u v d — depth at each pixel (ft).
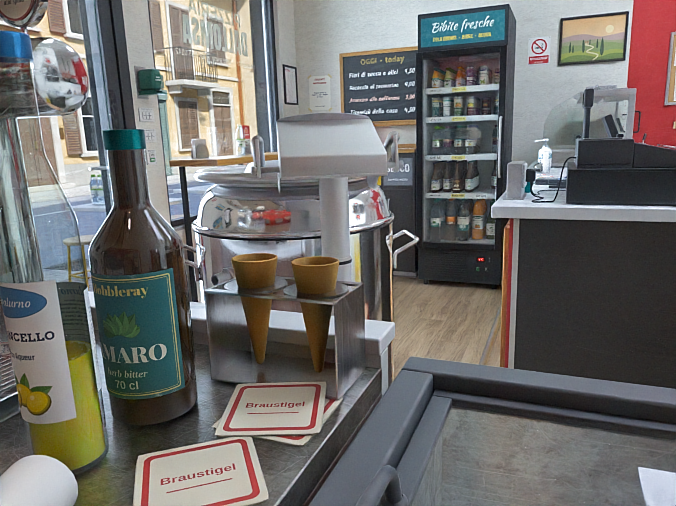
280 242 2.947
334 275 1.775
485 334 10.239
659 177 5.208
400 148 14.500
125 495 1.297
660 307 5.329
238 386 1.804
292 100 15.782
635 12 12.517
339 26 15.208
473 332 10.364
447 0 13.993
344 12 15.070
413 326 10.797
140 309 1.520
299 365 1.979
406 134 15.145
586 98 5.941
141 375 1.559
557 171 10.091
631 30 12.621
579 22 12.963
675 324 5.311
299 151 2.376
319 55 15.610
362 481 1.320
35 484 1.108
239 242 3.001
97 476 1.376
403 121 15.038
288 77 15.483
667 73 12.495
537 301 5.767
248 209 2.991
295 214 2.956
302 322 2.134
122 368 1.557
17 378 1.317
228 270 3.059
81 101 2.020
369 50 15.033
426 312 11.619
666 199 5.225
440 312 11.588
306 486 1.397
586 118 6.193
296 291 1.790
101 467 1.413
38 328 1.272
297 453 1.447
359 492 1.279
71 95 1.972
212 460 1.416
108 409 1.722
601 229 5.380
